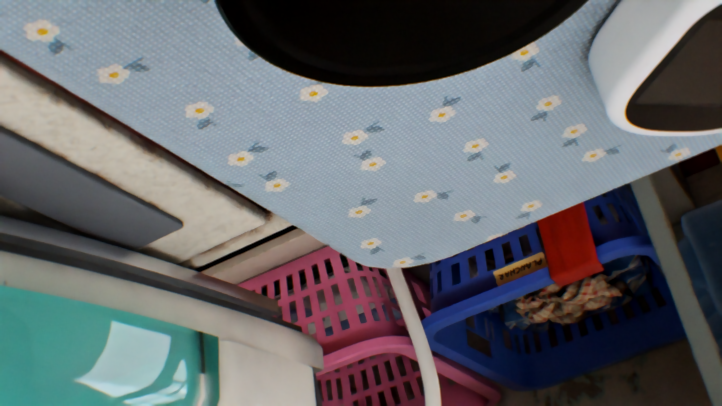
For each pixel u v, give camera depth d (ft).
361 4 0.637
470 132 1.063
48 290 1.058
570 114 1.072
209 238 1.217
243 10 0.617
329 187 1.103
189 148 0.988
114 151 1.026
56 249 1.086
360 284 5.817
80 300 1.088
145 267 1.178
